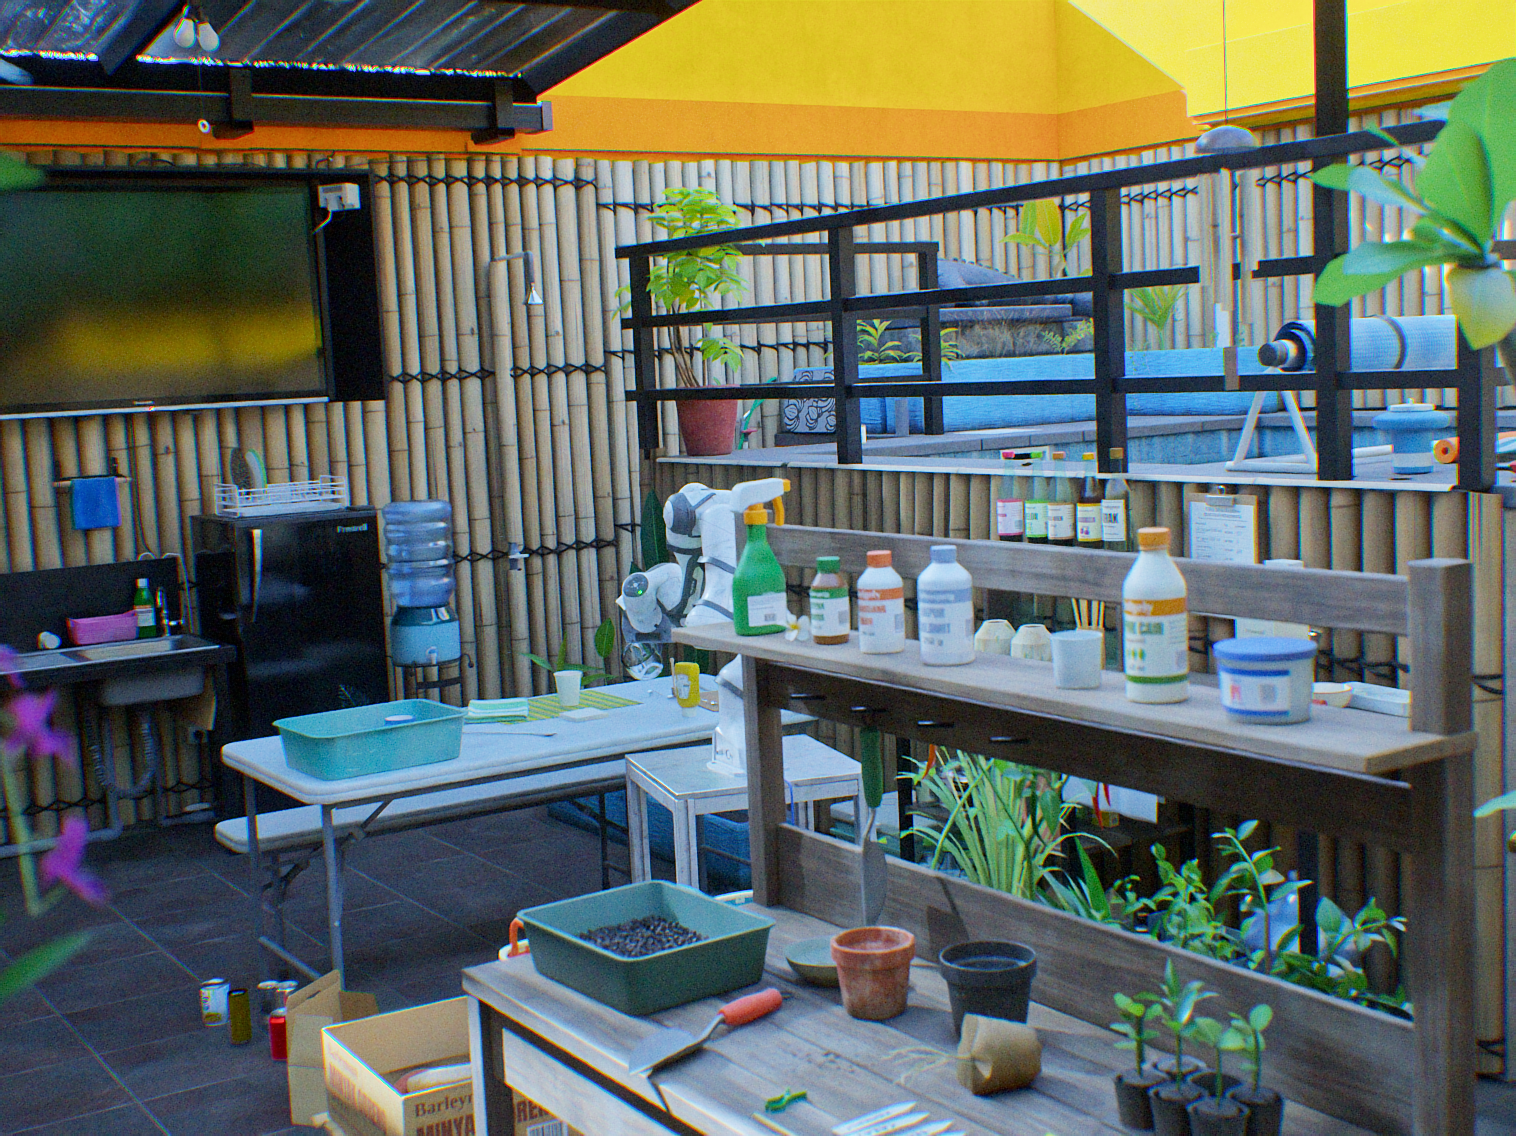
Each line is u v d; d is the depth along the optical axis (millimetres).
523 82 7776
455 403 7967
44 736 787
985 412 8257
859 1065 2292
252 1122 4401
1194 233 8965
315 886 6428
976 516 5584
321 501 7435
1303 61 7981
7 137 6915
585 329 8306
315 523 7006
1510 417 7279
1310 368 4825
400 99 7503
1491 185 1677
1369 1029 2014
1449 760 1873
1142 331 9327
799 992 2561
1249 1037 1998
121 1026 5109
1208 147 4260
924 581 2424
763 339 8793
